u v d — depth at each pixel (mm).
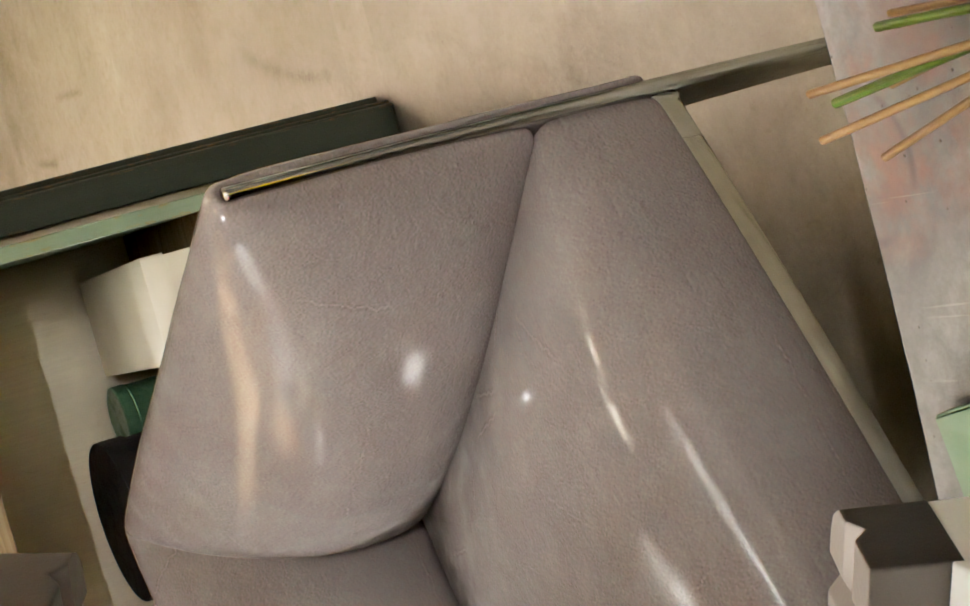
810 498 1382
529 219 1524
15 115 4867
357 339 1506
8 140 5017
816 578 1353
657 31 2068
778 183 1945
